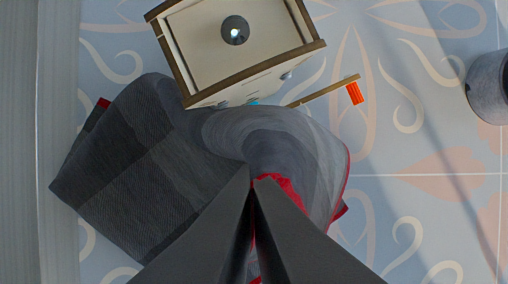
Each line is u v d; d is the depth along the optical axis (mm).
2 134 268
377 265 252
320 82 250
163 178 243
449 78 253
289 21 149
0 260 268
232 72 149
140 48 246
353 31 251
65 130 246
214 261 80
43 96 245
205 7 148
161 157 242
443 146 253
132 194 239
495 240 255
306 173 144
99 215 233
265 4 149
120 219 234
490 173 254
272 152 124
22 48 269
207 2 148
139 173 241
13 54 269
